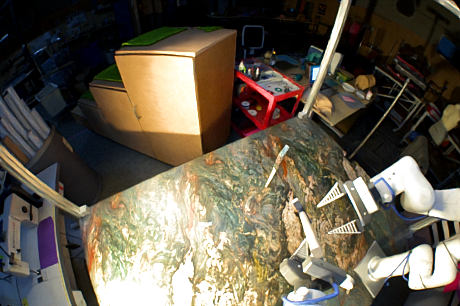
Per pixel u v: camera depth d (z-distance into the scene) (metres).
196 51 0.676
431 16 1.825
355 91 1.669
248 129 1.936
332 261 0.563
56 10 2.851
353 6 4.557
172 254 0.576
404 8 0.997
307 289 0.204
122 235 0.595
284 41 5.175
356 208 0.355
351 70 4.204
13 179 1.366
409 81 0.419
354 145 1.450
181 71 0.739
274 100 1.181
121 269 0.508
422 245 0.302
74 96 2.697
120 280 0.479
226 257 0.585
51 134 0.858
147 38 0.838
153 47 0.742
